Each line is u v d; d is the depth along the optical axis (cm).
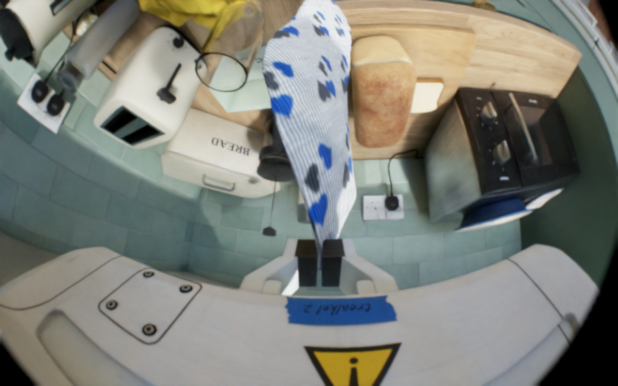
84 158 41.5
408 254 60.4
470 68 34.0
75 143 38.6
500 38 24.3
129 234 54.2
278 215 80.6
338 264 7.9
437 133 53.7
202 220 88.1
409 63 27.0
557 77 21.3
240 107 44.8
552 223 26.5
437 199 53.0
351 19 32.0
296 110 10.0
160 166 71.8
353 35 33.0
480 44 27.8
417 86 39.2
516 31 20.7
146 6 26.9
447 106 44.1
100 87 46.1
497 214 31.2
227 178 63.6
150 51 30.6
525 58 24.3
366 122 36.3
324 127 10.9
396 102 29.9
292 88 10.4
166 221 71.9
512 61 27.1
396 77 27.0
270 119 54.4
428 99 41.9
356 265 7.0
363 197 71.6
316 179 9.5
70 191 35.9
